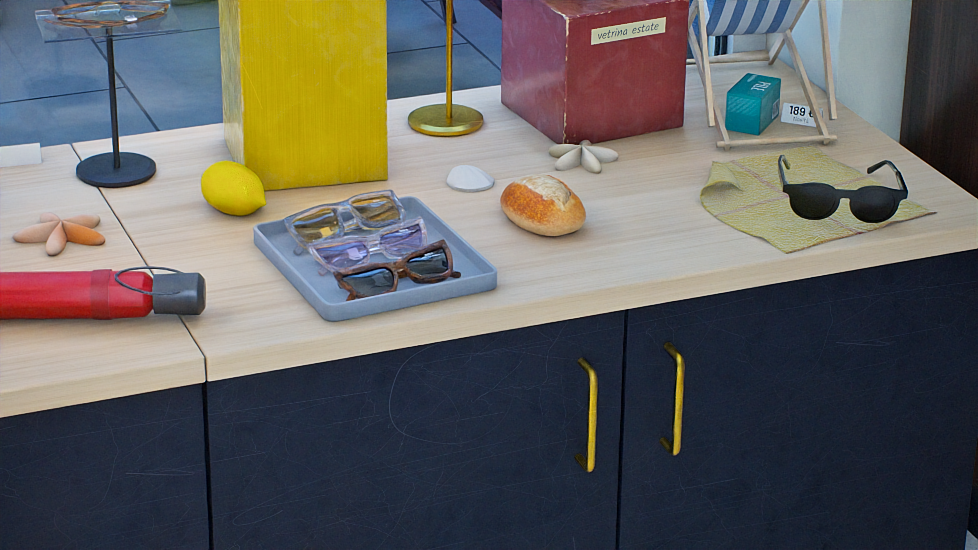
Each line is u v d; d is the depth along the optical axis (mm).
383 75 2807
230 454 2533
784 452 2814
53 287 2503
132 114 4508
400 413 2592
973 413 2899
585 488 2727
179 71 4710
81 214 2733
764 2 3010
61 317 2517
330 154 2833
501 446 2659
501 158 2930
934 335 2827
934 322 2819
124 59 4766
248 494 2562
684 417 2738
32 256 2669
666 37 2959
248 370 2486
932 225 2768
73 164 2900
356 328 2521
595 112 2955
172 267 2648
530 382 2639
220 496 2550
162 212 2778
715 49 3302
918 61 3114
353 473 2601
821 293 2739
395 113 3057
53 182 2852
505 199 2756
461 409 2620
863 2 3083
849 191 2746
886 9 3101
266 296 2586
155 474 2509
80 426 2453
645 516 2775
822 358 2778
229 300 2576
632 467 2739
